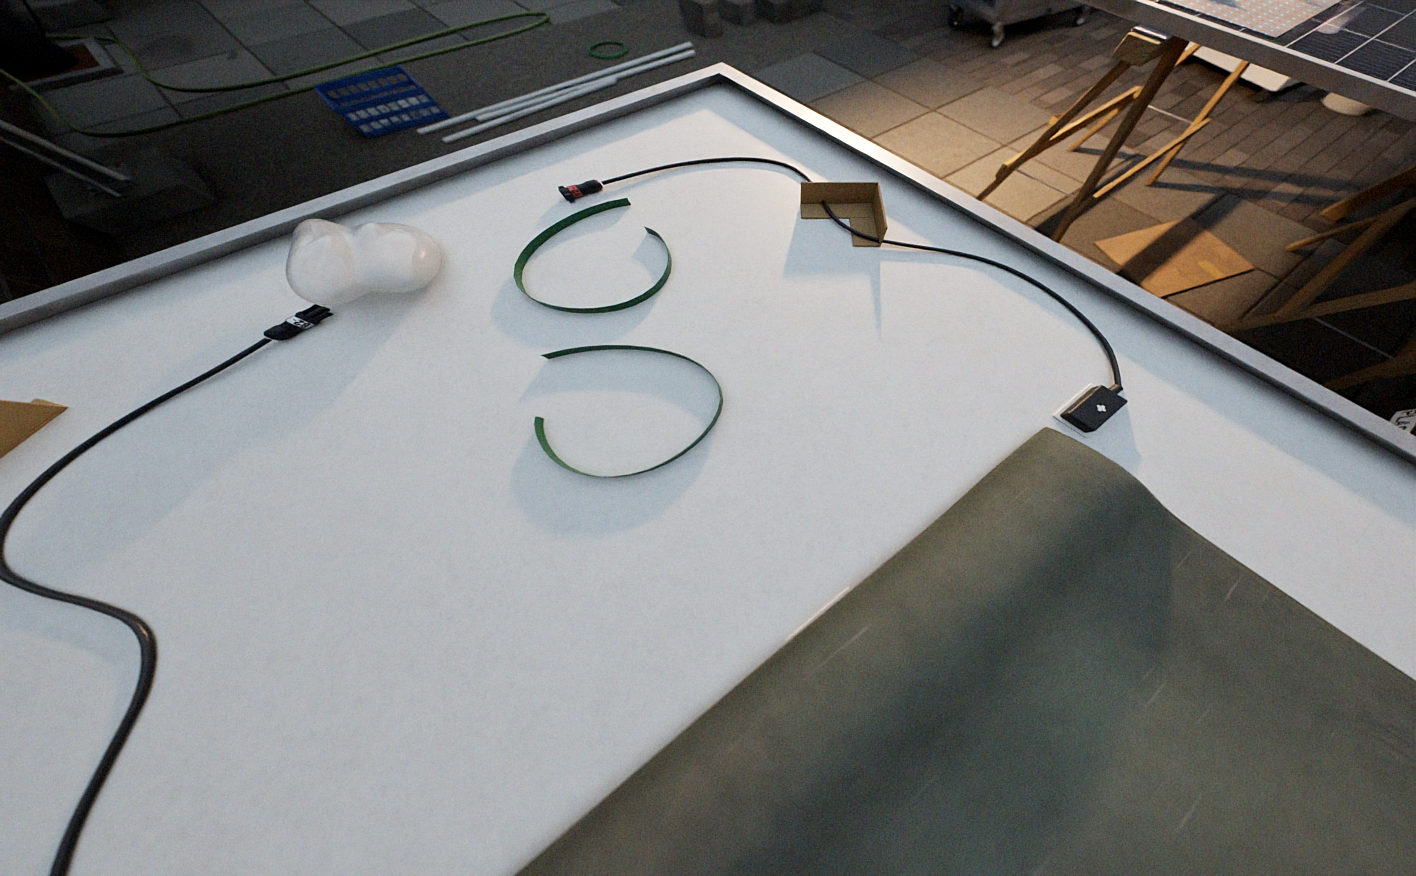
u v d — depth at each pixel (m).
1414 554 0.340
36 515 0.323
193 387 0.375
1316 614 0.314
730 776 0.238
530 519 0.332
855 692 0.254
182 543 0.317
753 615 0.306
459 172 0.513
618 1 2.210
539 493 0.342
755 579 0.317
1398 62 0.664
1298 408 0.398
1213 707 0.284
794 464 0.359
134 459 0.345
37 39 1.679
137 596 0.301
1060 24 2.244
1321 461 0.374
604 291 0.437
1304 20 0.718
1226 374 0.413
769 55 2.002
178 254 0.415
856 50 2.056
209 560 0.312
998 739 0.272
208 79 1.792
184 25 1.980
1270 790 0.266
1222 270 1.446
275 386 0.378
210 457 0.347
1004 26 2.211
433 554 0.319
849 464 0.360
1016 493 0.322
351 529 0.325
